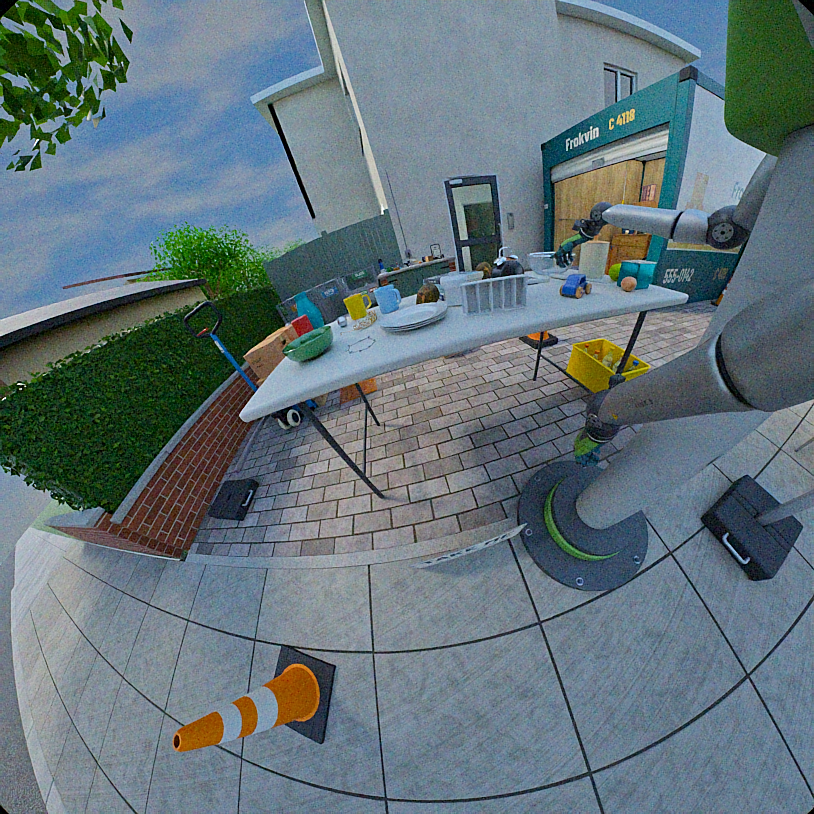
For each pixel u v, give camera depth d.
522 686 0.302
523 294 0.427
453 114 1.508
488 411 1.181
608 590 0.405
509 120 1.524
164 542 0.759
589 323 1.676
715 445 0.152
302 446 1.404
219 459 1.394
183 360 1.302
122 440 0.741
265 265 2.680
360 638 0.504
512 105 1.356
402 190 2.276
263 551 0.831
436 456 1.047
